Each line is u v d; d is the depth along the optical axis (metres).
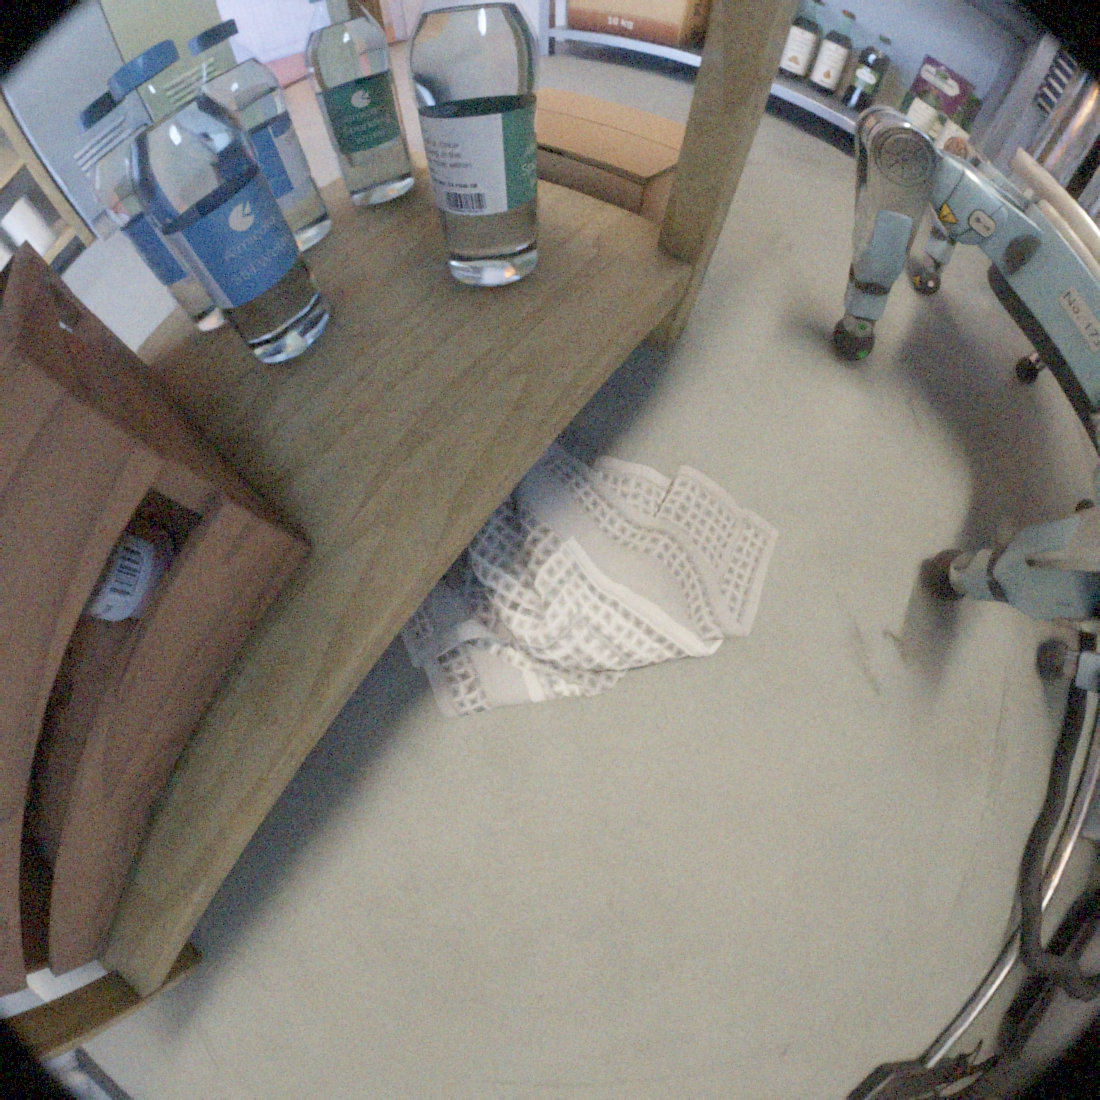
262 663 0.181
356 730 0.266
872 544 0.306
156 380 0.212
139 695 0.114
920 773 0.252
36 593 0.060
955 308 0.417
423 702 0.273
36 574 0.059
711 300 0.373
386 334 0.233
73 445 0.059
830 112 0.480
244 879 0.226
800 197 0.460
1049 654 0.249
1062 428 0.373
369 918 0.226
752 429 0.332
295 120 0.587
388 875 0.238
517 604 0.253
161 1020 0.141
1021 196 0.154
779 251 0.407
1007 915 0.182
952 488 0.325
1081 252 0.079
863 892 0.225
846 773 0.257
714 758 0.264
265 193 0.134
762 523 0.299
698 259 0.248
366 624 0.188
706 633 0.272
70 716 0.151
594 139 0.267
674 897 0.236
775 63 0.107
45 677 0.068
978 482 0.329
